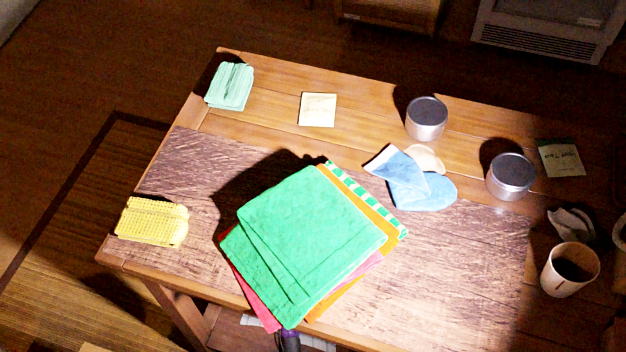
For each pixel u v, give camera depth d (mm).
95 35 2262
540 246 876
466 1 2262
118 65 2162
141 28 2271
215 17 2285
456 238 889
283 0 2321
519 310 822
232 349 1339
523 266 858
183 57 2168
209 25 2260
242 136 1025
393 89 1068
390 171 938
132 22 2293
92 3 2372
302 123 1029
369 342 807
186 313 1171
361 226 834
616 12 1777
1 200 1846
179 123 1048
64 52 2216
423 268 864
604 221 894
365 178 960
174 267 886
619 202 906
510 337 800
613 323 805
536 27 1921
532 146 980
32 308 1633
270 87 1087
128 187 1850
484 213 911
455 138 998
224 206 943
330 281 804
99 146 1949
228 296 856
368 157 985
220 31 2238
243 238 874
